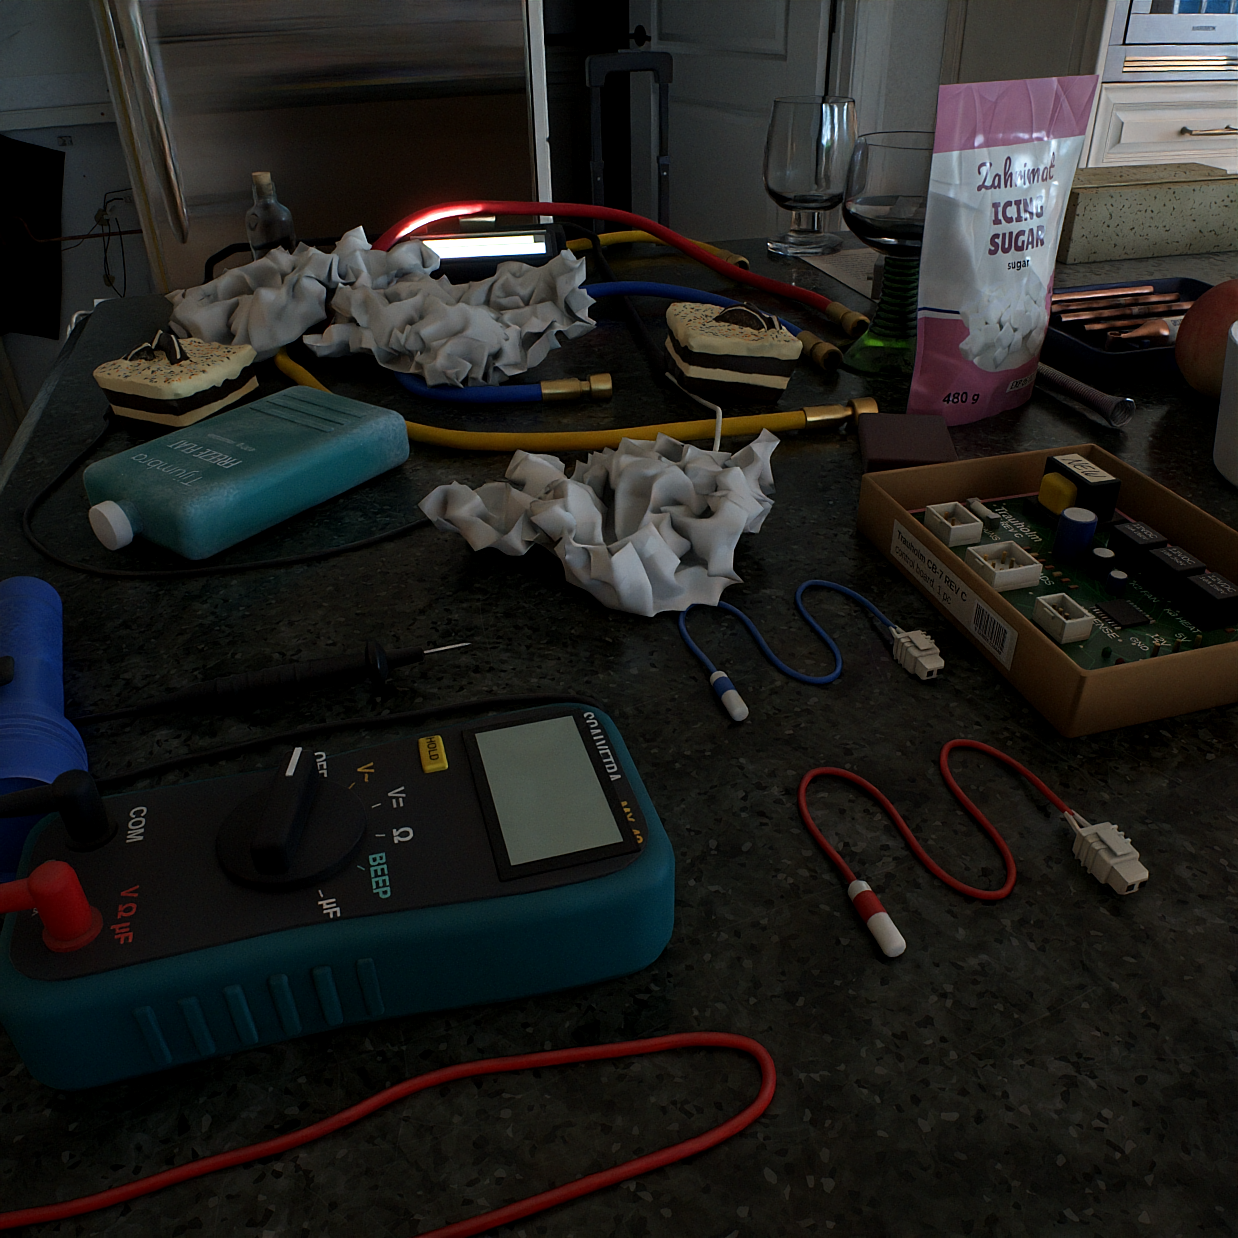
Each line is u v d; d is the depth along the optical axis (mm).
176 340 640
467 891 270
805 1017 282
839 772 363
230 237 1811
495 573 489
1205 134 2285
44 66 2002
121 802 300
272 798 276
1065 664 371
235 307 755
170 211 1734
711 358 642
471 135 1835
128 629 454
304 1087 266
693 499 474
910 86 2725
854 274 929
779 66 2851
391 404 678
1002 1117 256
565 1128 256
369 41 1713
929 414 625
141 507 498
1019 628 395
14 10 1940
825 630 443
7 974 249
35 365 2357
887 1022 280
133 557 510
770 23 2827
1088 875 323
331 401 591
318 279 759
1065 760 369
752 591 471
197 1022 257
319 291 733
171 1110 261
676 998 288
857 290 885
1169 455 591
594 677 418
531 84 1826
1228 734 379
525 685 414
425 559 502
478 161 1861
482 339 678
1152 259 961
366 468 563
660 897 280
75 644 445
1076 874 323
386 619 457
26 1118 259
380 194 1844
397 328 693
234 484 502
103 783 364
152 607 469
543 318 705
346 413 573
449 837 286
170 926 261
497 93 1811
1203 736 379
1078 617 416
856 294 877
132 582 489
